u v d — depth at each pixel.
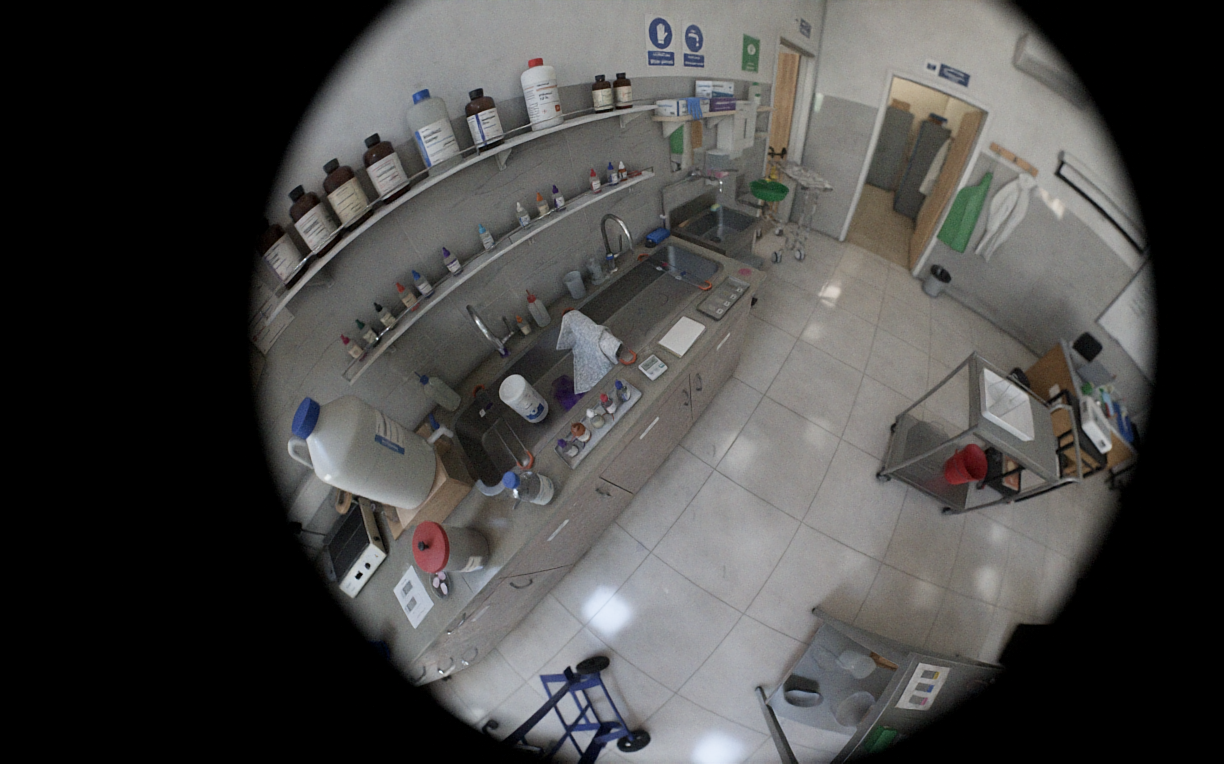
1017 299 1.871
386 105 0.233
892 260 2.899
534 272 0.900
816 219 3.112
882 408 1.670
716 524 1.253
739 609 0.945
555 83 0.503
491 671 0.502
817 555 1.109
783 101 2.207
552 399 0.923
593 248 1.095
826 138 2.355
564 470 0.630
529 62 0.426
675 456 1.503
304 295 0.222
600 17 0.500
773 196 1.682
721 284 1.106
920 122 3.227
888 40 1.259
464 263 0.637
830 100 2.031
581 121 0.612
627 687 0.619
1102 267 0.873
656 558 1.124
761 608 0.942
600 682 0.581
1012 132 1.067
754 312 2.252
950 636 0.584
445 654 0.292
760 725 0.459
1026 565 0.674
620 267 1.186
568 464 0.636
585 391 0.948
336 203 0.211
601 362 0.912
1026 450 0.602
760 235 3.009
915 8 0.875
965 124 1.653
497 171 0.598
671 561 1.117
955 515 1.105
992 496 1.112
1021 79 0.694
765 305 2.308
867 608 0.861
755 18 0.953
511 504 0.549
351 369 0.370
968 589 0.753
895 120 3.657
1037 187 1.158
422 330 0.592
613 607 0.927
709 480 1.414
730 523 1.255
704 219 1.620
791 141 2.525
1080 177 0.729
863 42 1.405
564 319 0.967
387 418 0.376
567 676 0.570
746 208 2.151
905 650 0.547
